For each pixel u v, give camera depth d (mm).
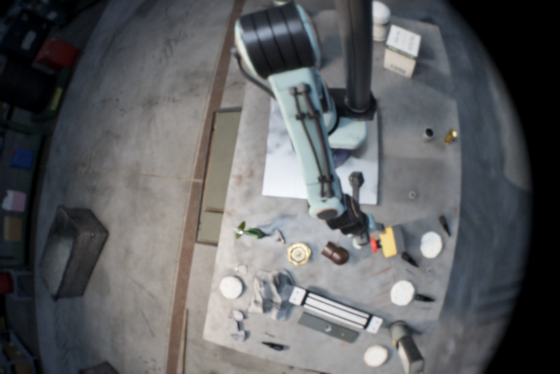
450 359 1072
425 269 603
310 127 254
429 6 1238
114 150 2251
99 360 2167
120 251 2110
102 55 2587
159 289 1927
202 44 2003
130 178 2132
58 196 2577
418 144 638
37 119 2877
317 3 1635
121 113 2275
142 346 1958
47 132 2756
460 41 1149
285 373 1510
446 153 598
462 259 1152
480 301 1048
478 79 1109
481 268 1079
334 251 655
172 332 1855
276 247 782
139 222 2051
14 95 2261
